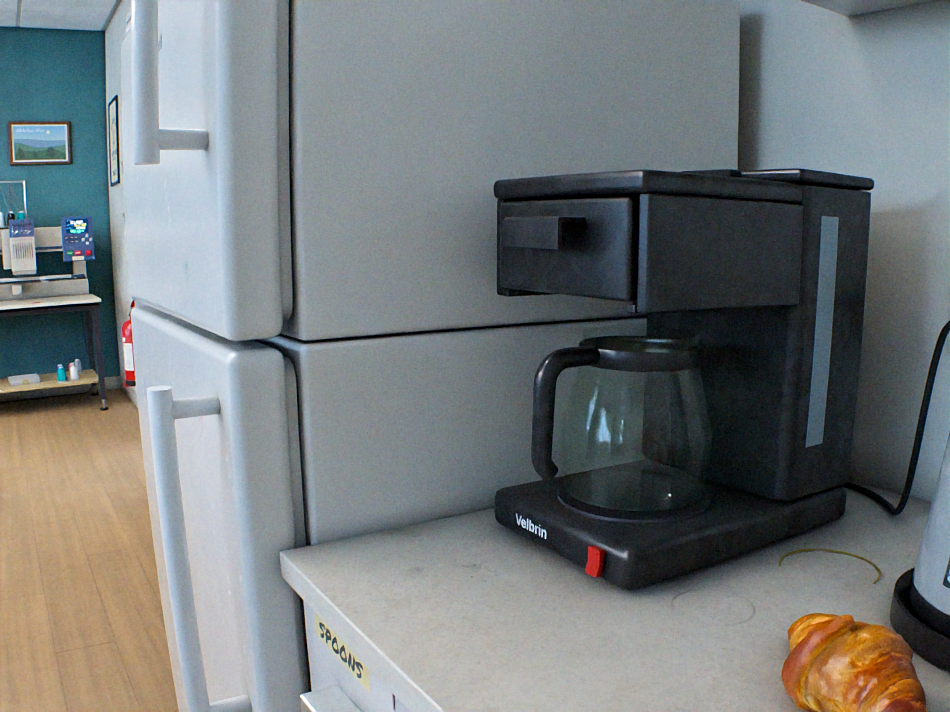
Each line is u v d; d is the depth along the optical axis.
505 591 0.622
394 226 0.701
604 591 0.621
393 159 0.688
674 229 0.557
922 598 0.520
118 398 5.695
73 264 5.509
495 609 0.592
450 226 0.731
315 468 0.704
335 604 0.596
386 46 0.662
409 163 0.697
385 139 0.680
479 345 0.772
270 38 0.608
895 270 0.818
